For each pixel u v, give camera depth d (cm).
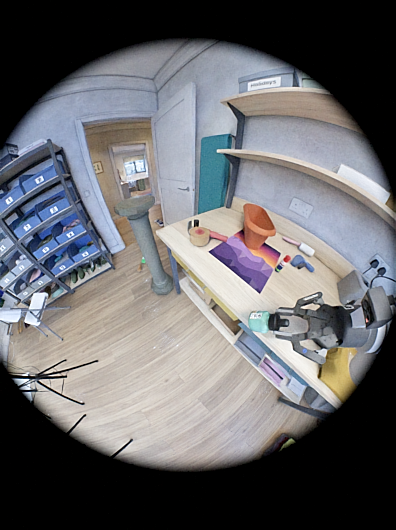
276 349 19.5
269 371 46.2
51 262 84.3
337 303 22.2
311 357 6.6
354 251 21.7
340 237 28.3
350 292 17.5
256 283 36.1
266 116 27.9
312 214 39.8
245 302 31.5
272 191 55.5
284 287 33.6
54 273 84.0
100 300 112.9
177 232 60.6
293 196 45.5
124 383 53.1
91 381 45.1
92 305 106.3
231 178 70.2
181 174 101.7
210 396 49.3
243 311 29.4
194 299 99.3
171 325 99.2
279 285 34.5
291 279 35.8
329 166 19.6
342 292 22.5
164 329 96.0
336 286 28.0
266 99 15.2
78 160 67.5
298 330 21.3
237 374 61.2
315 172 21.5
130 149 401.3
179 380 61.1
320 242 39.2
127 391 48.0
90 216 117.8
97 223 130.6
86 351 65.8
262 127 34.6
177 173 106.1
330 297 25.4
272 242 54.4
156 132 92.7
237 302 31.7
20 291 49.8
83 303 105.9
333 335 6.0
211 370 66.9
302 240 49.5
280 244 53.2
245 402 40.2
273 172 48.0
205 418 34.1
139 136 180.9
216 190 84.4
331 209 28.6
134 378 58.4
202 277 39.3
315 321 9.6
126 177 474.4
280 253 47.4
